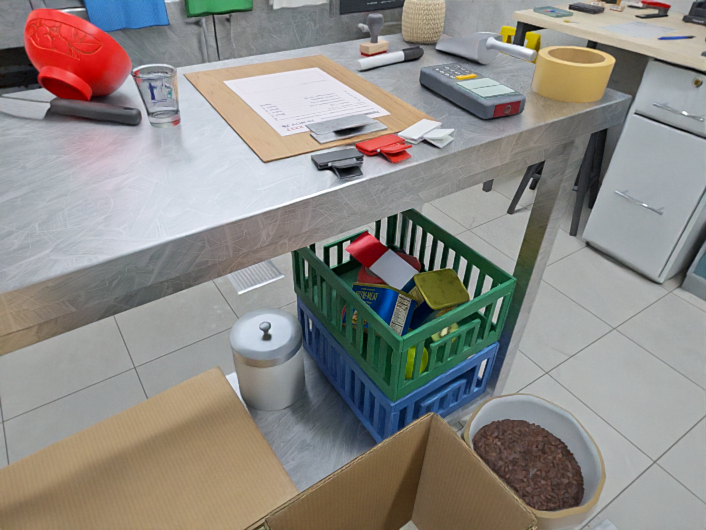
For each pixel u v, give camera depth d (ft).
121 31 4.963
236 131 1.866
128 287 1.333
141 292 1.518
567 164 2.480
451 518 3.026
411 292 3.155
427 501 3.232
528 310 3.182
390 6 6.628
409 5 2.821
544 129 2.029
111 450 3.111
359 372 3.146
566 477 3.064
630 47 4.899
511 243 6.316
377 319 2.684
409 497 3.285
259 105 2.068
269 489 2.937
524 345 4.940
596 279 5.780
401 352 2.639
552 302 5.450
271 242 1.532
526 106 2.154
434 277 3.222
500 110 2.005
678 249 5.302
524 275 2.980
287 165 1.675
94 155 1.705
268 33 5.807
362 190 1.632
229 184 1.566
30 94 2.150
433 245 3.520
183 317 5.155
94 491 2.905
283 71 2.436
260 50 5.862
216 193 1.520
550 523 2.673
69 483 2.941
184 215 1.420
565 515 2.665
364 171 1.652
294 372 3.388
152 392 4.408
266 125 1.912
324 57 2.636
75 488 2.918
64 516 2.792
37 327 1.389
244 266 1.694
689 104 4.702
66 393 4.381
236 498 2.889
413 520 3.541
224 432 3.226
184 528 2.750
